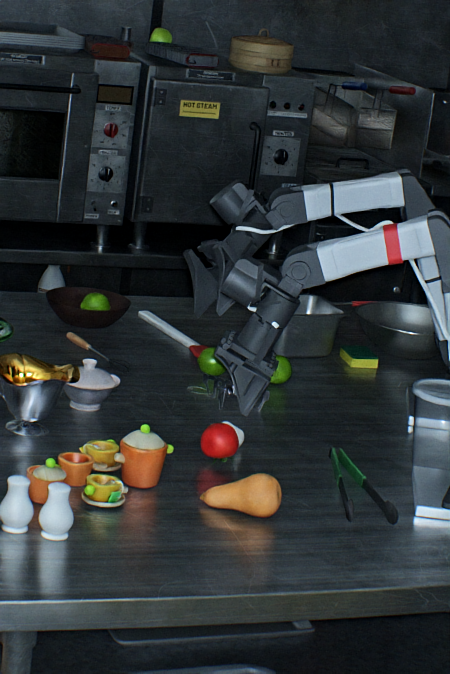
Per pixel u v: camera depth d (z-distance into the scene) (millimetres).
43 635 3246
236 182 2918
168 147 5010
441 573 2285
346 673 3243
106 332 3299
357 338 3493
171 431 2756
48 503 2234
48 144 5384
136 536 2290
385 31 6046
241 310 3605
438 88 6061
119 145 5007
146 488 2480
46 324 3300
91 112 4907
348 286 5330
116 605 2078
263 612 2155
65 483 2450
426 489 2572
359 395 3090
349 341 3462
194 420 2828
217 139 5058
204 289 2913
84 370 2801
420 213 2902
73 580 2116
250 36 5223
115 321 3327
